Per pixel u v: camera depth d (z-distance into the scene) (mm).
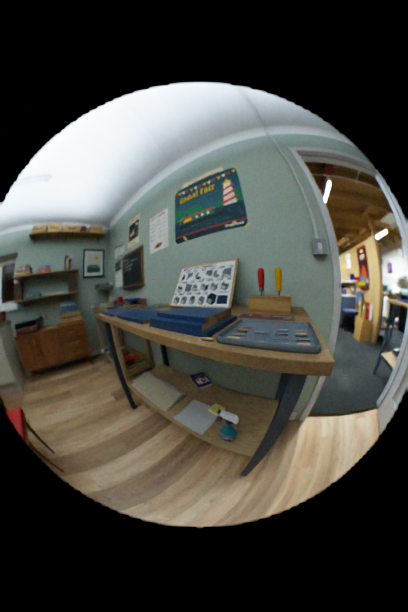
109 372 1463
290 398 206
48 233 949
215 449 553
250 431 477
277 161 466
